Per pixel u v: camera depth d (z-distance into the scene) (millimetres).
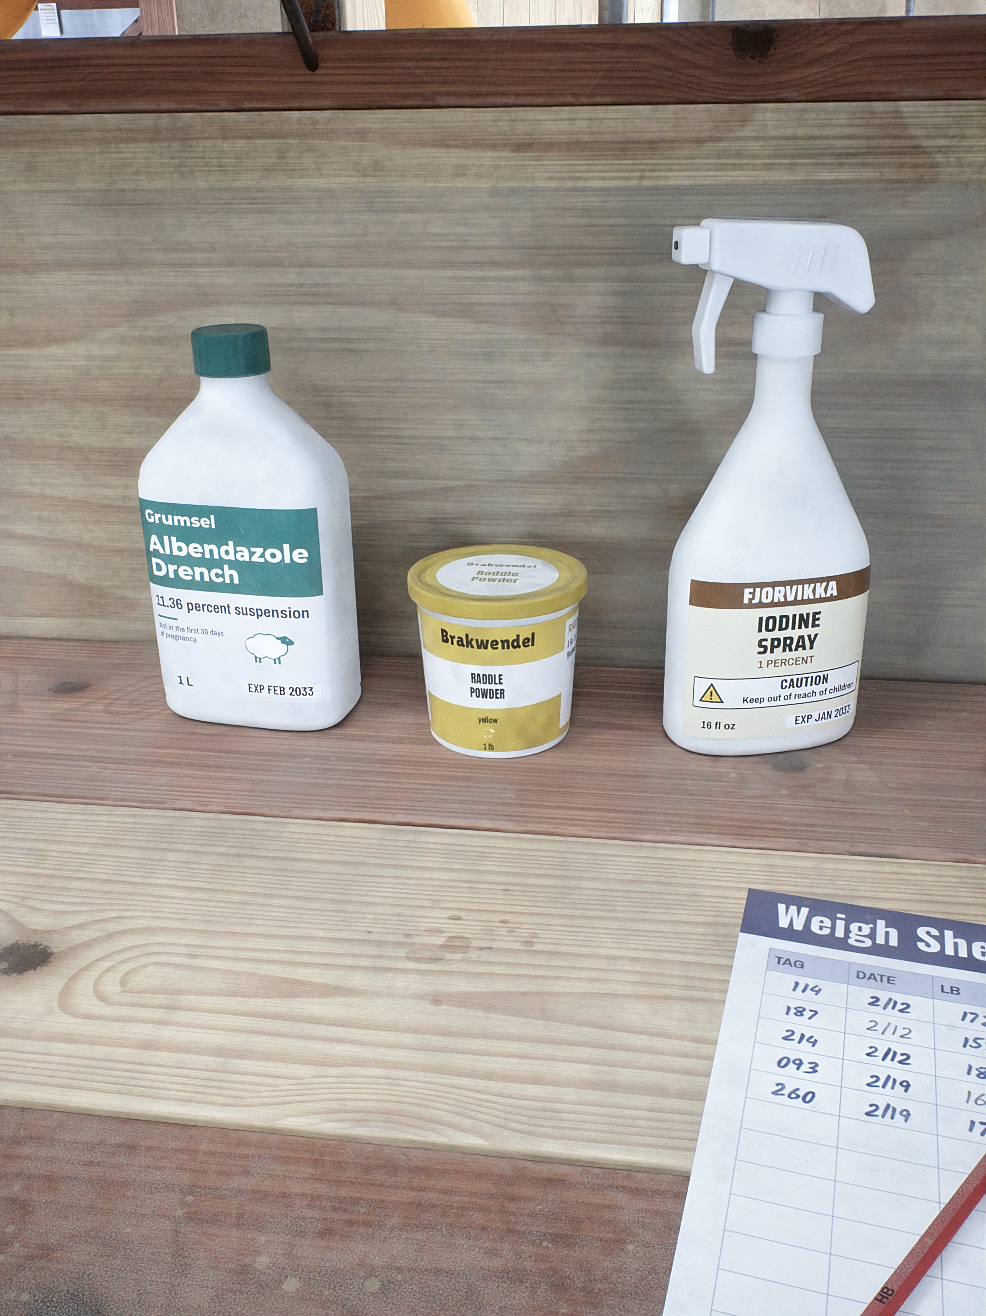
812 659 648
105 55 682
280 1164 411
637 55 643
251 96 679
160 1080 448
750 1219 387
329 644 681
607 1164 413
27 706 737
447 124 677
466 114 674
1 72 693
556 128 670
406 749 680
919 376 692
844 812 612
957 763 657
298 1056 458
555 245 693
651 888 555
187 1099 439
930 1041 460
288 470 642
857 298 596
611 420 727
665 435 725
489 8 4668
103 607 825
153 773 659
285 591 664
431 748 681
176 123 698
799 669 648
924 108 640
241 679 691
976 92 628
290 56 668
